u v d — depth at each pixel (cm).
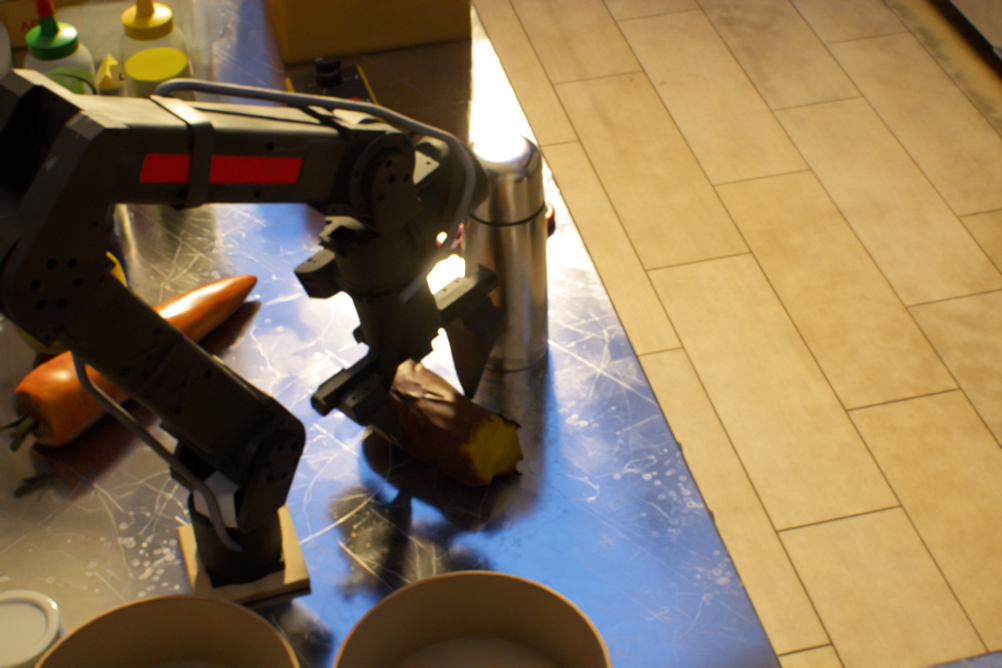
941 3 348.2
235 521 106.0
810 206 292.1
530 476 119.7
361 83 157.6
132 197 86.7
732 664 106.3
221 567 109.8
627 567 112.8
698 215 290.4
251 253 140.9
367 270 106.6
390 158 100.1
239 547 108.0
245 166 92.4
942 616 219.6
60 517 117.1
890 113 315.3
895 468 241.2
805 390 254.6
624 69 329.0
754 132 310.7
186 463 109.7
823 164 302.2
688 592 111.0
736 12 346.3
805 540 230.4
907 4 348.0
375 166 99.8
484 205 118.4
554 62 331.4
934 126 311.6
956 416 249.6
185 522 116.6
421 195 107.0
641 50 334.6
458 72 163.5
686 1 350.2
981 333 264.6
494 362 128.1
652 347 262.9
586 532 115.4
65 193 80.9
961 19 342.8
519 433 123.3
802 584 224.4
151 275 138.7
